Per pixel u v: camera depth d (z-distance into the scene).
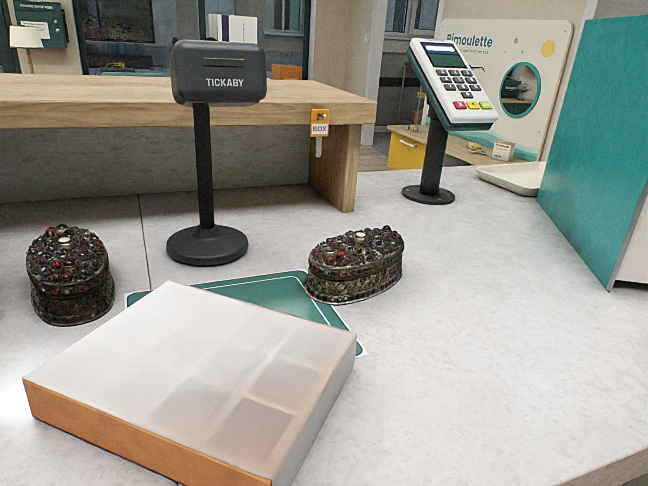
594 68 0.629
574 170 0.653
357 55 5.111
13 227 0.575
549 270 0.560
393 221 0.673
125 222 0.611
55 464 0.279
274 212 0.676
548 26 2.779
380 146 5.213
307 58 5.379
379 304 0.466
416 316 0.450
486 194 0.819
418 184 0.848
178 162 0.714
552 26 2.753
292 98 0.593
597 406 0.353
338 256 0.449
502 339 0.424
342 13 5.165
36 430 0.301
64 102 0.480
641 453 0.320
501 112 3.201
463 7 3.484
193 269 0.507
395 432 0.318
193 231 0.552
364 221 0.666
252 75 0.365
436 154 0.744
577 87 0.680
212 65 0.352
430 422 0.328
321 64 5.314
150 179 0.708
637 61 0.516
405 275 0.525
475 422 0.331
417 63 0.711
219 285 0.479
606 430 0.331
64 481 0.269
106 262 0.435
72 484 0.268
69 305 0.396
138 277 0.484
